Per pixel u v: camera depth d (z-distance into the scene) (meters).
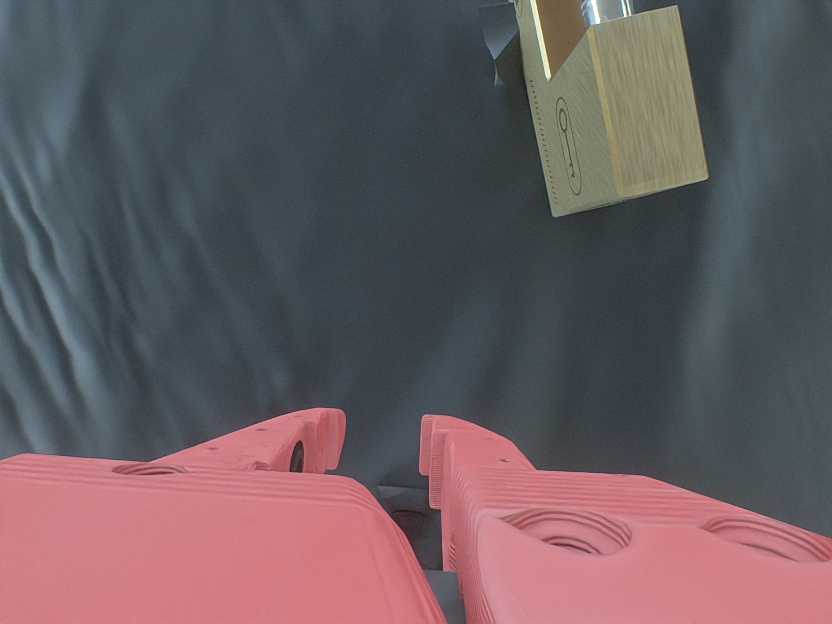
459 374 0.179
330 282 0.180
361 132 0.174
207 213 0.177
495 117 0.172
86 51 0.172
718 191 0.166
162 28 0.171
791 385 0.181
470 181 0.175
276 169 0.176
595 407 0.183
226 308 0.181
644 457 0.185
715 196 0.166
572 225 0.176
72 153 0.176
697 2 0.161
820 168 0.173
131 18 0.171
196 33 0.171
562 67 0.130
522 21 0.156
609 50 0.109
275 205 0.177
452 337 0.180
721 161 0.164
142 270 0.180
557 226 0.175
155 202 0.177
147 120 0.174
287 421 0.082
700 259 0.169
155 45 0.172
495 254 0.177
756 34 0.162
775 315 0.179
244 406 0.185
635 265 0.176
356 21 0.170
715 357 0.179
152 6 0.170
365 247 0.178
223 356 0.183
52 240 0.180
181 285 0.181
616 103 0.110
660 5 0.167
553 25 0.143
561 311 0.179
